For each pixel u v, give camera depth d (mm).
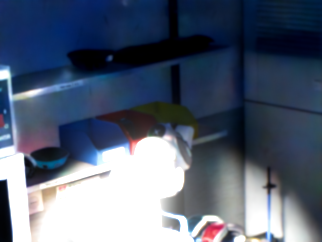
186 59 3369
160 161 2798
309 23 3594
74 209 3637
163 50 3367
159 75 3734
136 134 3575
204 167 3993
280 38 3731
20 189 2776
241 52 3967
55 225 3602
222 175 4066
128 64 3315
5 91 2670
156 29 3672
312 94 3680
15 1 3279
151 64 3282
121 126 3393
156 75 3725
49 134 3490
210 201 4060
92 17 3483
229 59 3936
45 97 3443
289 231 3967
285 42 3721
